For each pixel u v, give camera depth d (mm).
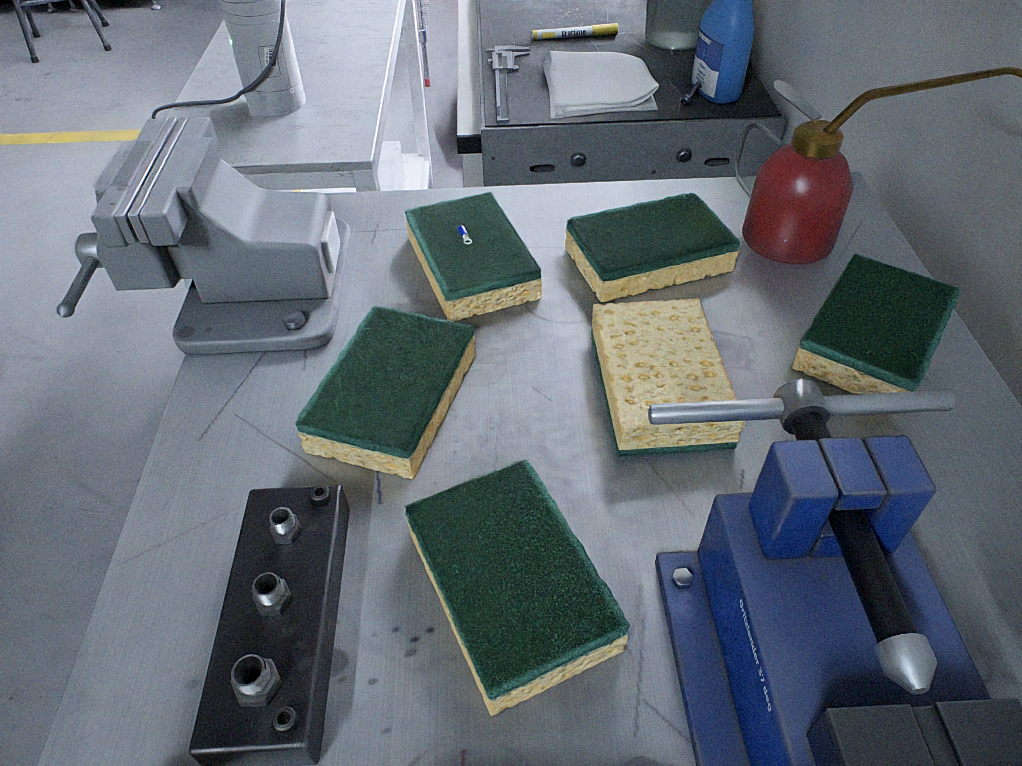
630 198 748
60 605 1407
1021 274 589
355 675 421
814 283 653
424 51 2770
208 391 574
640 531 483
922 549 471
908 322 570
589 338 609
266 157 1108
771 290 647
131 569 469
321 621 412
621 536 481
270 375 585
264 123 1179
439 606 449
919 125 717
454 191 762
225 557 474
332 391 528
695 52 1054
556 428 544
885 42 771
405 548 477
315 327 601
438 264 628
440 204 690
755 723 364
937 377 573
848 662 350
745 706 379
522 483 472
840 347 552
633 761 388
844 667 348
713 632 425
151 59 3078
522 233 710
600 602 415
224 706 381
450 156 2512
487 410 557
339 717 406
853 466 356
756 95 1061
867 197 743
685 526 485
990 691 410
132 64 3047
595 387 571
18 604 1410
